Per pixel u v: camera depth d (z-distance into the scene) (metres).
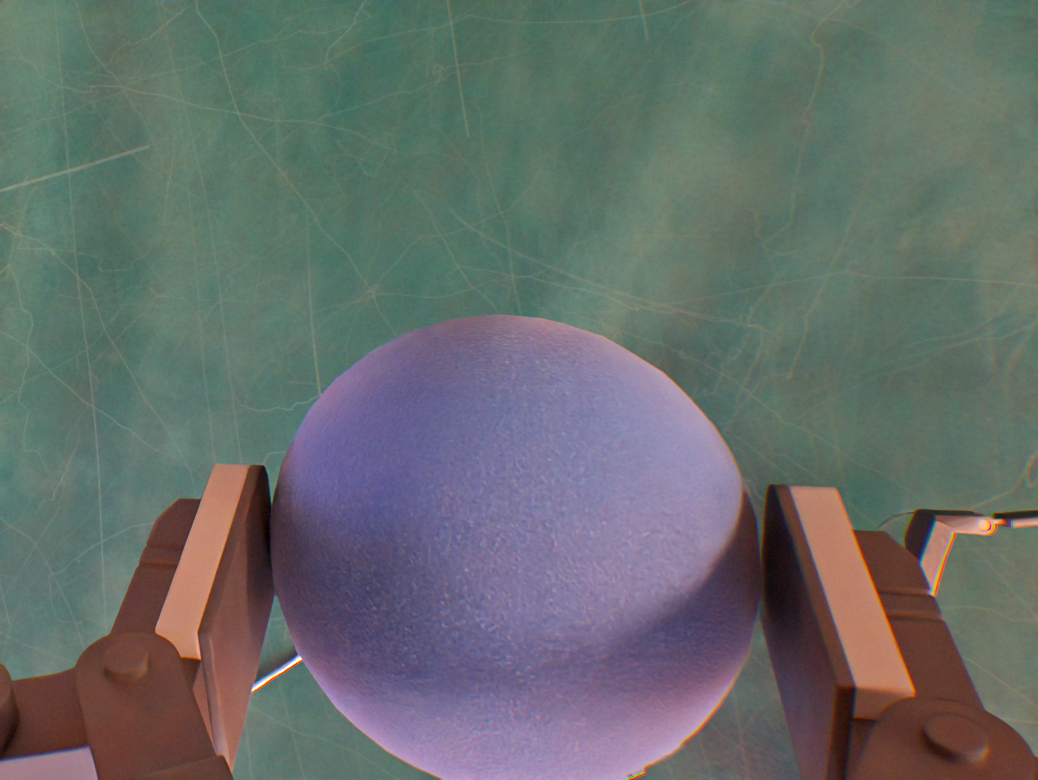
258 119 0.482
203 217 0.489
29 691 0.143
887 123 0.413
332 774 0.468
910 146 0.411
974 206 0.405
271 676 0.474
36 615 0.511
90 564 0.503
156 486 0.494
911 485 0.408
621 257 0.438
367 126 0.469
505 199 0.452
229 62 0.487
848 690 0.122
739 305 0.427
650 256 0.436
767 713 0.420
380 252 0.466
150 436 0.496
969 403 0.403
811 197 0.421
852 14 0.418
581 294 0.442
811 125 0.422
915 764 0.111
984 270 0.403
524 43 0.451
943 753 0.111
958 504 0.404
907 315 0.410
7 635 0.515
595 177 0.442
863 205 0.415
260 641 0.169
